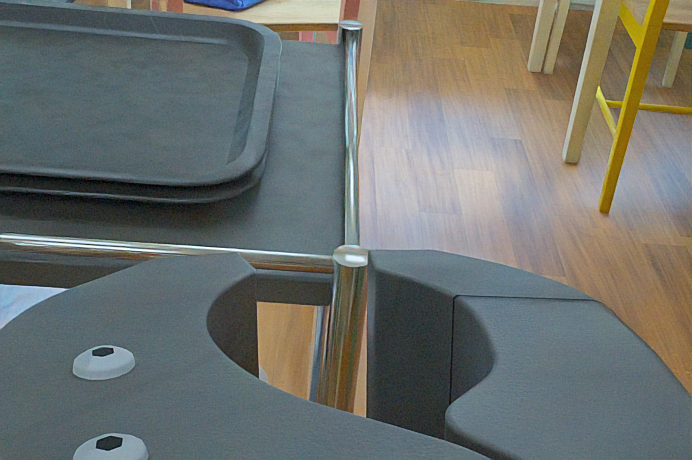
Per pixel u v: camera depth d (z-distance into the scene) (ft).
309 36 7.592
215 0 6.419
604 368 0.313
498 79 9.581
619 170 7.369
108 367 0.306
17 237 1.907
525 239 7.121
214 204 2.179
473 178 7.837
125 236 2.041
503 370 0.311
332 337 2.010
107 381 0.303
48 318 0.362
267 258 1.924
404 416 0.445
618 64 10.159
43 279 1.970
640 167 8.238
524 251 6.983
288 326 6.025
